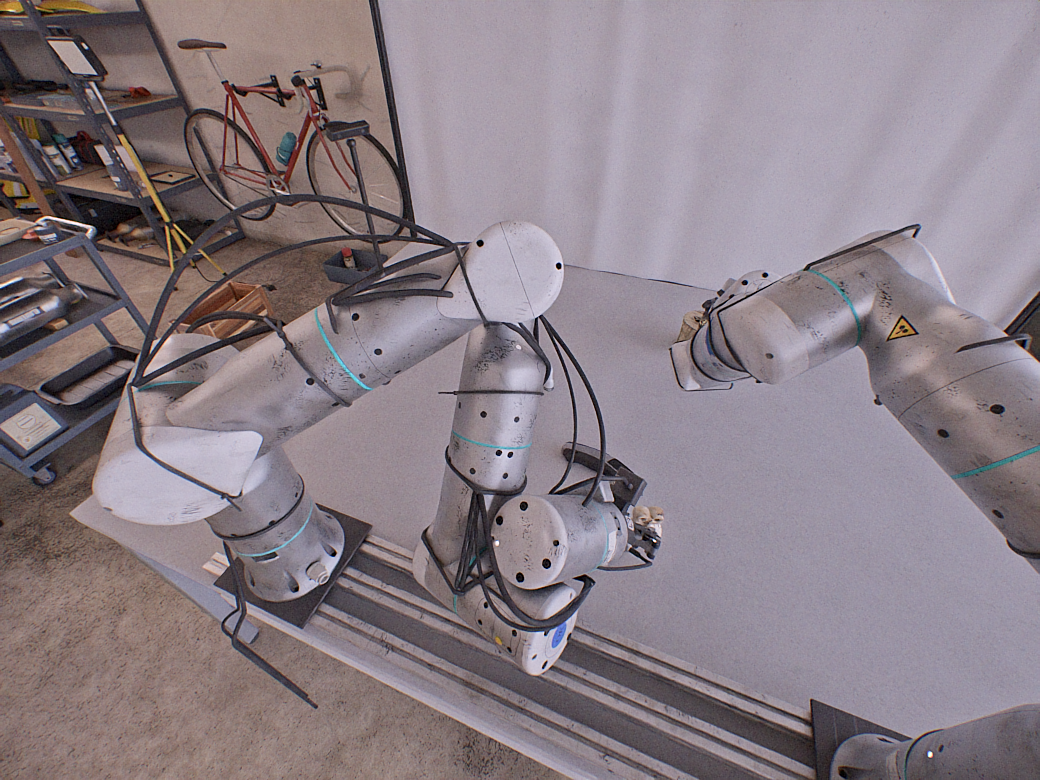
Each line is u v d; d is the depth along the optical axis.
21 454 1.705
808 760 0.574
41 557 1.579
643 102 1.190
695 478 0.900
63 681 1.296
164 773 1.141
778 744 0.587
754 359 0.479
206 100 2.871
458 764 1.146
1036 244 1.072
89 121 2.526
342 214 3.030
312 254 3.322
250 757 1.162
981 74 0.936
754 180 1.205
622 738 0.594
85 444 1.968
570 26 1.142
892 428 0.992
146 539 0.817
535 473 0.915
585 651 0.671
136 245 3.321
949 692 0.627
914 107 1.003
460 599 0.525
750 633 0.686
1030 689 0.628
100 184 3.045
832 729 0.569
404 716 1.223
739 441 0.970
